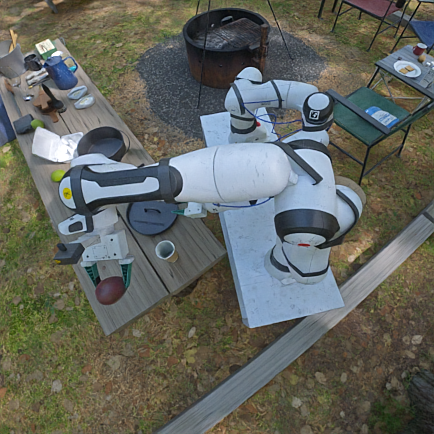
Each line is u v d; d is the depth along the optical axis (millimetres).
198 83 2648
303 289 993
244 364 1449
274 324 1558
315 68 2696
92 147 1258
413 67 2022
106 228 601
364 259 1716
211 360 1479
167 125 2387
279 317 950
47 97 1434
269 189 403
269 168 388
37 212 2011
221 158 413
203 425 1260
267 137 1352
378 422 1261
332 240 542
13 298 1692
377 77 2594
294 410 1338
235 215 1158
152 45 3045
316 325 1467
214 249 1024
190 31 2537
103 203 449
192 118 2415
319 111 846
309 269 660
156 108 2501
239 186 406
